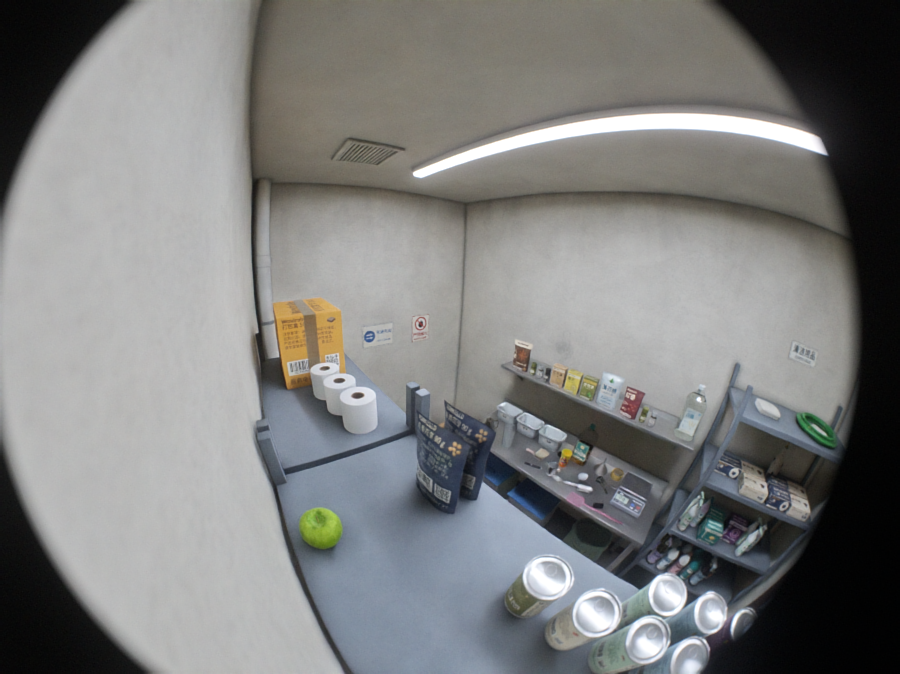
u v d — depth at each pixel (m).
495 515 0.441
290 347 0.876
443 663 0.157
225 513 0.147
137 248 0.085
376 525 0.417
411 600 0.267
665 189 0.931
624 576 0.992
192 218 0.193
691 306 0.998
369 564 0.330
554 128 0.679
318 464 0.586
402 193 2.062
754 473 0.439
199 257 0.232
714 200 0.726
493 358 2.490
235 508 0.178
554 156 1.006
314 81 0.496
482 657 0.162
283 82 0.463
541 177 1.366
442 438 0.440
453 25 0.308
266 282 1.536
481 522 0.426
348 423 0.697
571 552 0.322
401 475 0.558
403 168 1.434
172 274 0.146
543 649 0.154
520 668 0.131
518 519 0.424
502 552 0.353
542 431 1.897
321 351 0.951
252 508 0.240
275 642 0.077
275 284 1.680
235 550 0.127
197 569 0.064
